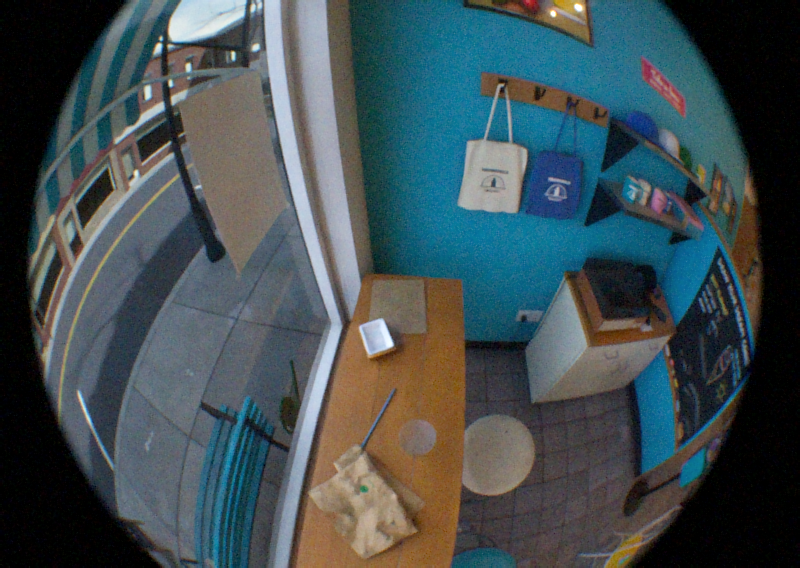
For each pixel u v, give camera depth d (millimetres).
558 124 822
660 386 945
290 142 745
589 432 1247
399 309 1002
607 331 976
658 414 845
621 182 886
